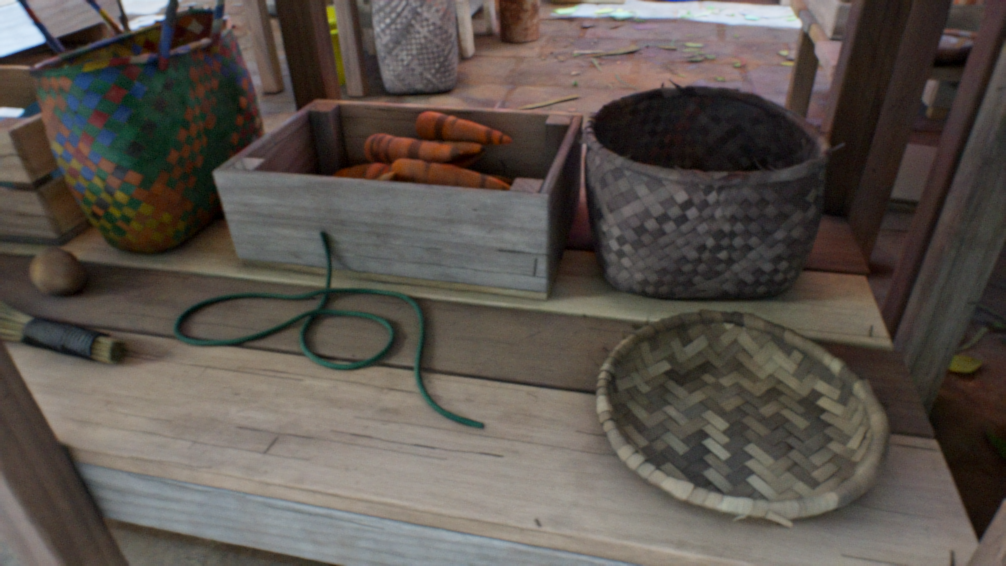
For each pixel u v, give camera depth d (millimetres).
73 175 728
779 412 547
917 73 927
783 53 2196
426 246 689
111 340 621
